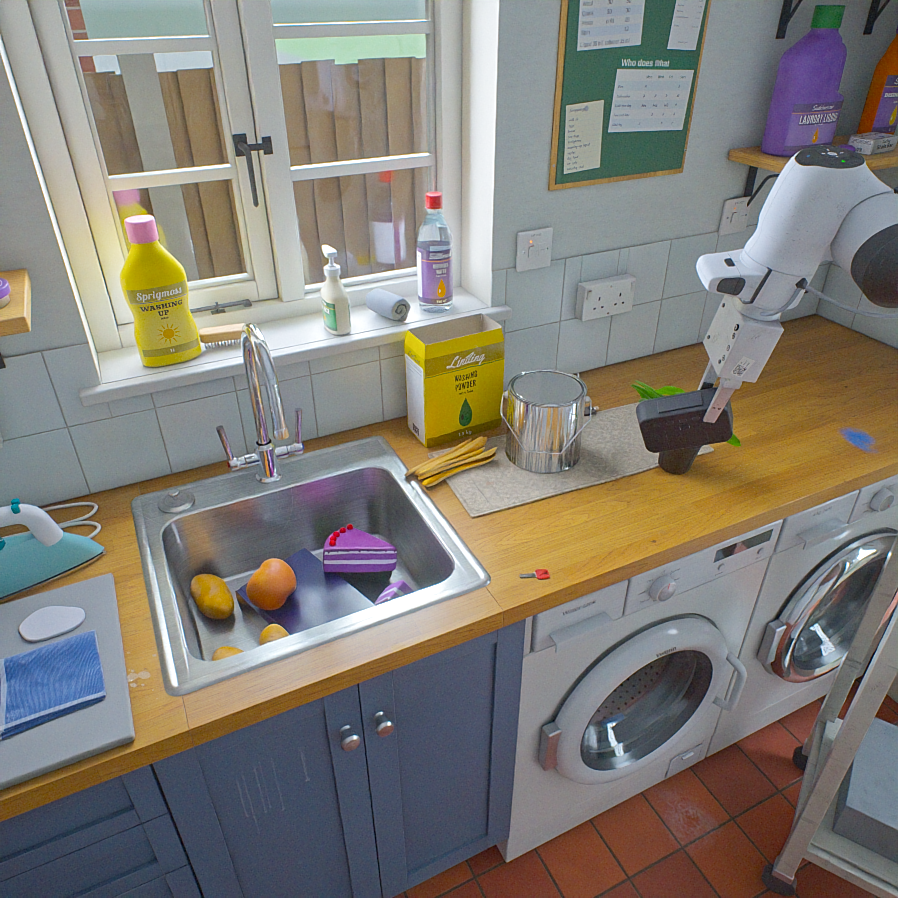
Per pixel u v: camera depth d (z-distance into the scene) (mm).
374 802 1264
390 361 1531
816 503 1397
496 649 1202
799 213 807
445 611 1123
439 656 1141
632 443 1517
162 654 1049
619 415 1614
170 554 1314
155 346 1315
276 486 1397
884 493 1537
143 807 1011
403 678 1128
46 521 1150
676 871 1651
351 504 1483
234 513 1371
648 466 1445
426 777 1314
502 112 1372
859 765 1524
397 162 1501
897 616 1136
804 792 1594
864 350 1897
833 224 812
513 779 1447
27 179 1089
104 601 1126
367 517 1514
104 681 998
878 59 1727
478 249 1565
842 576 1581
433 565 1310
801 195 799
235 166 1377
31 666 1010
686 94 1520
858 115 1789
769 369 1808
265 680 1014
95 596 1135
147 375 1316
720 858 1675
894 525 1676
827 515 1497
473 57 1390
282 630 1185
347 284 1586
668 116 1528
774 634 1614
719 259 897
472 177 1511
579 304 1666
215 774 1056
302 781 1156
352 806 1240
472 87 1421
